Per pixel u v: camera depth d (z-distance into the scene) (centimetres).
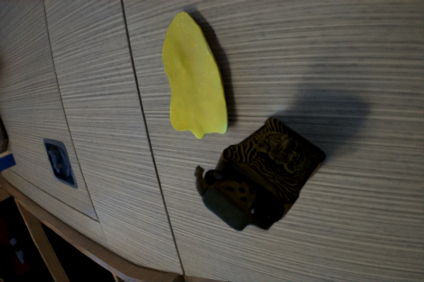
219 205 11.0
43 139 38.4
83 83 26.8
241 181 12.2
